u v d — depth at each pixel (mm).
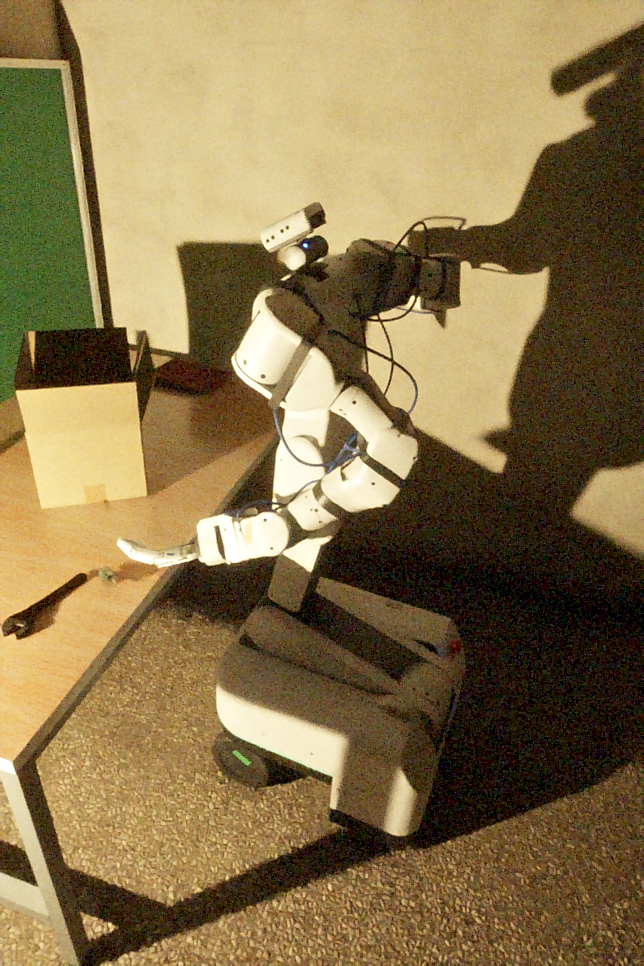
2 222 1869
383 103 1842
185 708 2005
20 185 1906
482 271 1987
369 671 1622
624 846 1710
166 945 1468
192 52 1924
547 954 1490
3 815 1698
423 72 1776
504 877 1629
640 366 1987
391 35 1756
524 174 1825
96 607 1289
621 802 1814
